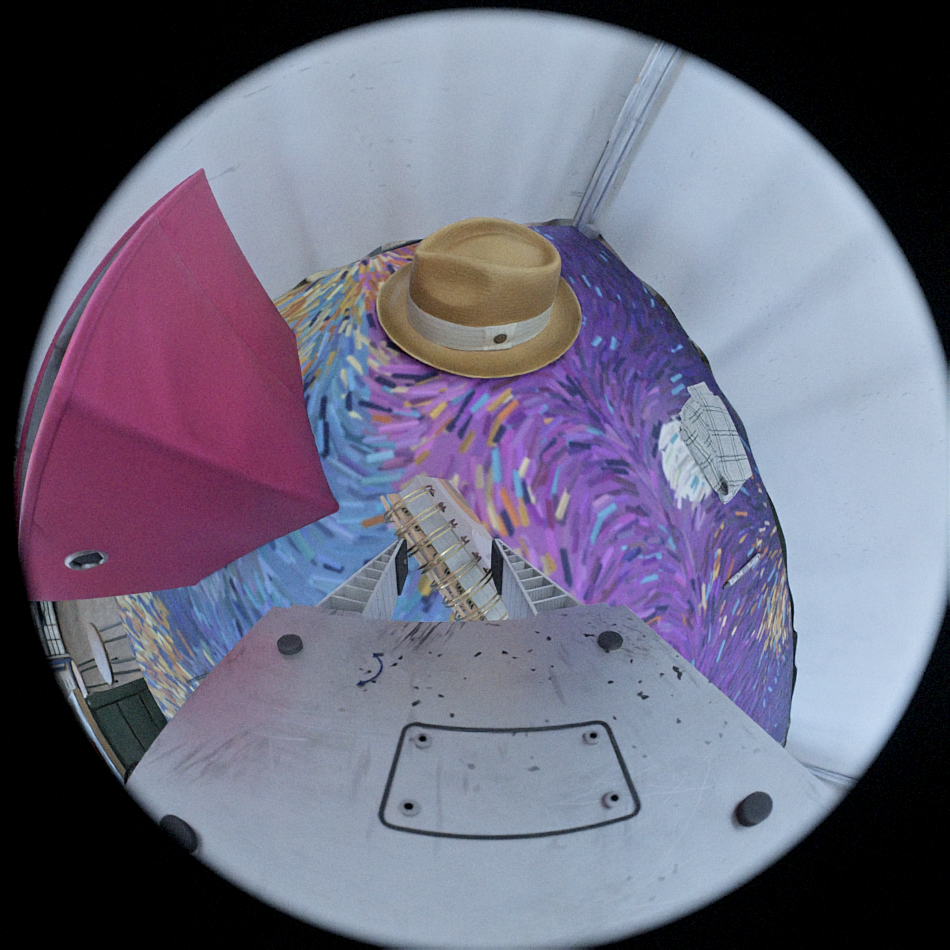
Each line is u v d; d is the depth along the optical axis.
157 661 0.165
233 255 0.121
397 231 0.338
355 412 0.293
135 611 0.171
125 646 0.515
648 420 0.347
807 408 0.243
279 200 0.168
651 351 0.378
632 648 0.051
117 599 0.158
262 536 0.204
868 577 0.145
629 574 0.302
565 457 0.317
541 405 0.326
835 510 0.232
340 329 0.310
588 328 0.365
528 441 0.314
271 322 0.210
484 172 0.271
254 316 0.170
